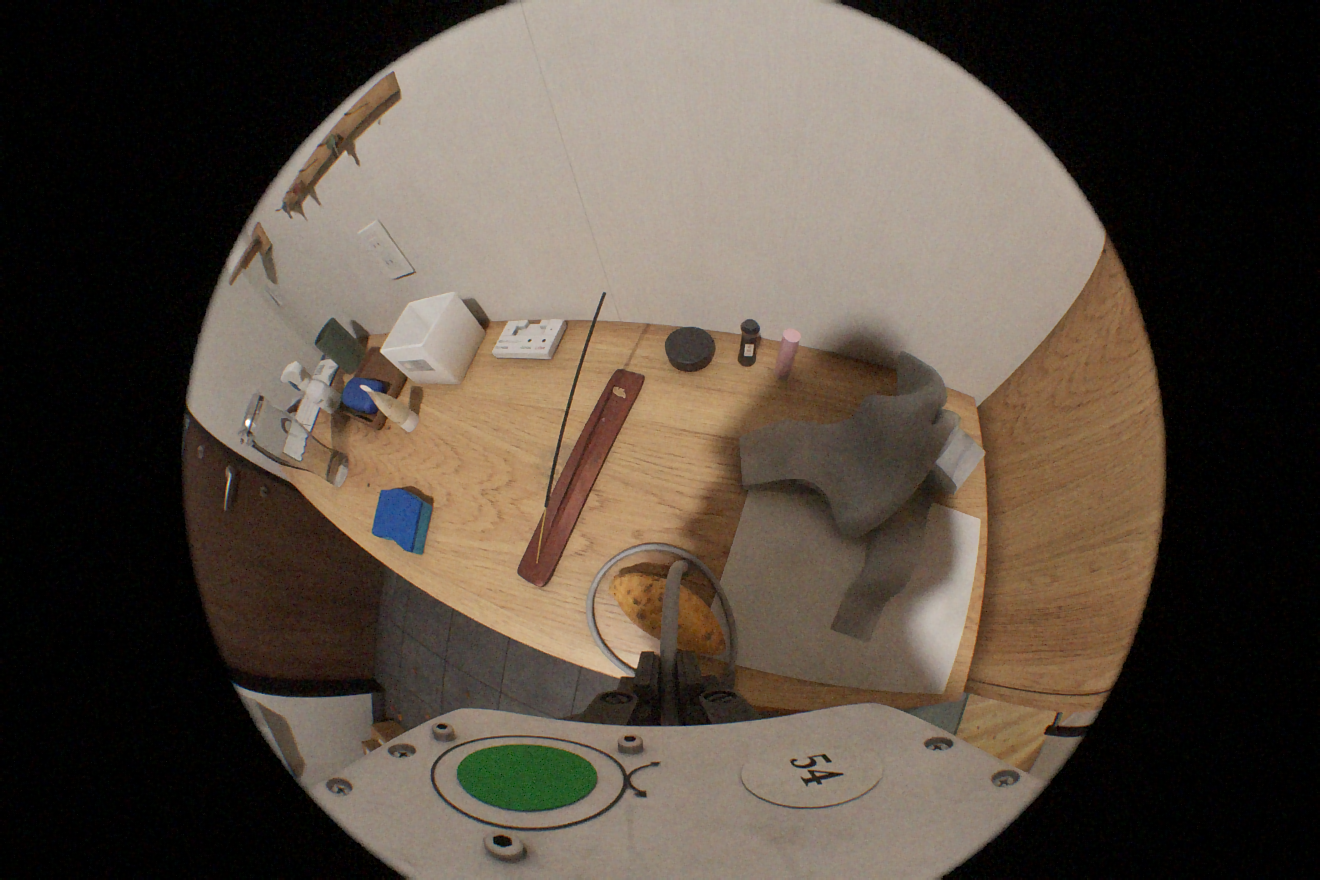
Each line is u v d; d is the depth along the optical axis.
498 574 0.332
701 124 0.164
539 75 0.112
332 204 0.175
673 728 0.054
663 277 0.343
